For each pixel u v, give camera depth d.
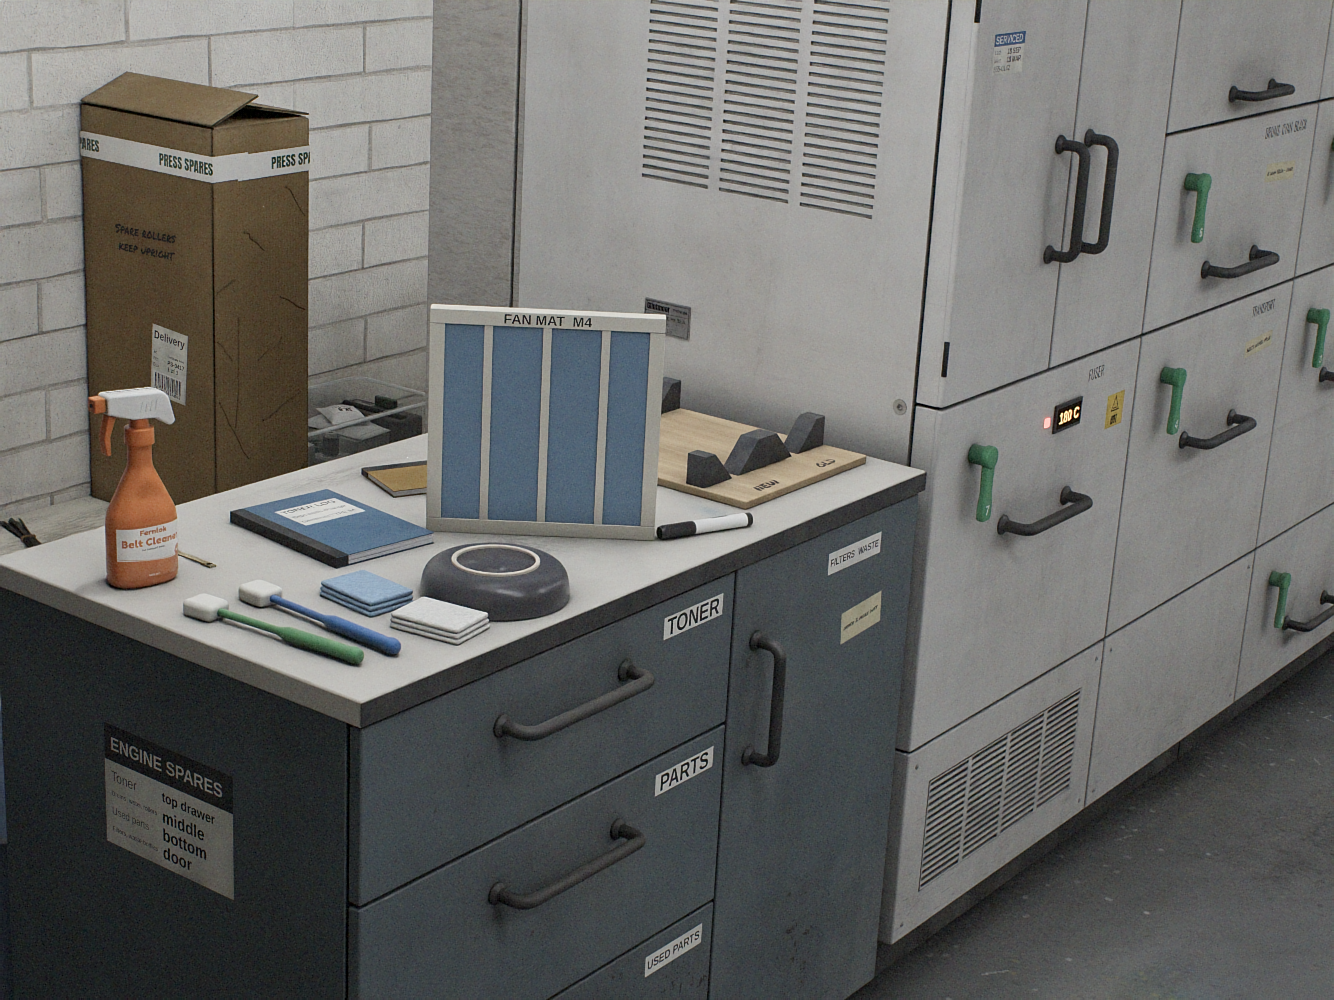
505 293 3.546
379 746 2.305
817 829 3.103
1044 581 3.513
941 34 2.979
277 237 4.336
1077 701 3.727
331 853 2.345
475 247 3.563
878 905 3.308
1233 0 3.582
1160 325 3.645
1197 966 3.613
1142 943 3.676
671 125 3.279
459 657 2.382
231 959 2.488
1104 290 3.444
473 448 2.729
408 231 5.196
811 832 3.091
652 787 2.739
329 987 2.396
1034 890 3.833
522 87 3.435
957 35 2.970
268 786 2.382
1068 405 3.426
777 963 3.099
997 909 3.762
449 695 2.378
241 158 4.212
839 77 3.092
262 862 2.417
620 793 2.685
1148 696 3.976
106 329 4.451
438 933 2.459
